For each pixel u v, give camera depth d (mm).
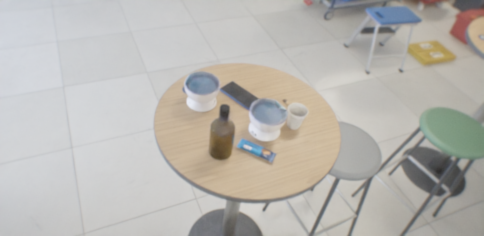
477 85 3280
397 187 2374
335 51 3470
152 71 3002
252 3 4012
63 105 2630
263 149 1113
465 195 2378
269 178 1062
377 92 3074
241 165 1087
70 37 3238
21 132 2416
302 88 1378
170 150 1103
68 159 2296
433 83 3242
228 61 3202
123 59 3081
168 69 3042
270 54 3338
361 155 1545
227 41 3427
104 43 3220
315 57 3368
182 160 1080
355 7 4167
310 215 2165
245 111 1258
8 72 2831
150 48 3231
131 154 2368
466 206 2316
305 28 3728
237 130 1189
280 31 3643
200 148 1119
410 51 3551
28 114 2537
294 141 1177
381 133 2722
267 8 3961
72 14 3513
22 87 2725
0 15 3385
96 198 2117
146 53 3172
